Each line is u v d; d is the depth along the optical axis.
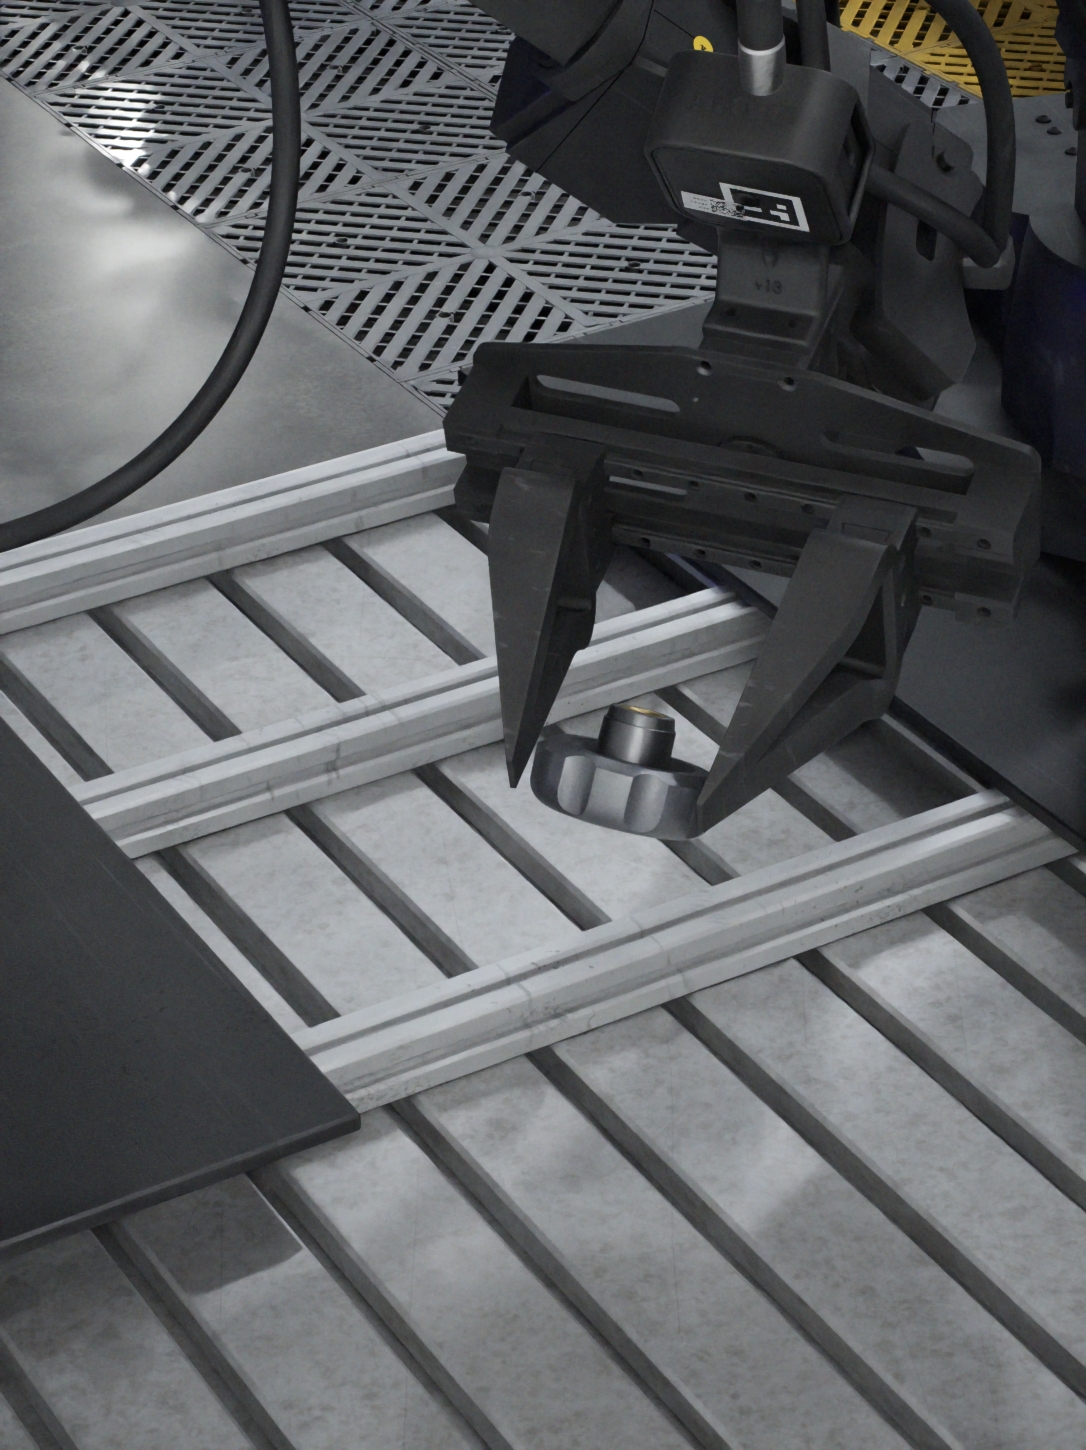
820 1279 0.936
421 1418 0.895
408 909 1.091
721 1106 1.000
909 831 1.078
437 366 3.176
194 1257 0.950
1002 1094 1.001
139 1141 0.950
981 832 1.077
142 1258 0.958
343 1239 0.956
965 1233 0.951
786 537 0.928
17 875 1.059
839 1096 1.002
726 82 0.864
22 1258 0.952
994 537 0.891
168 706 1.191
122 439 3.070
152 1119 0.958
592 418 0.944
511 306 3.279
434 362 3.183
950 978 1.049
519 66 0.980
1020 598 0.913
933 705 1.127
